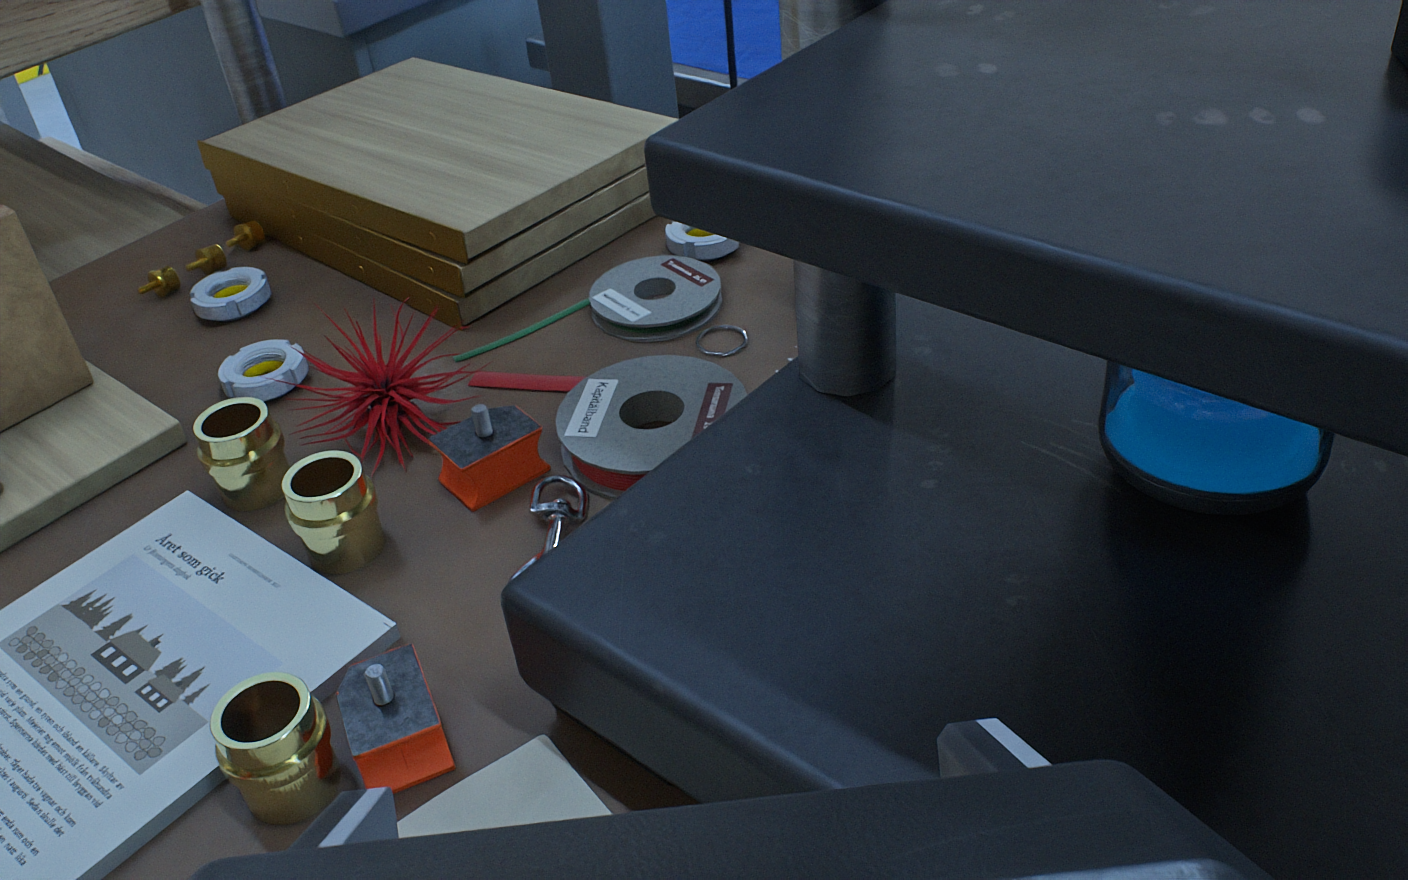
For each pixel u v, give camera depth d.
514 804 0.481
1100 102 0.328
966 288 0.293
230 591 0.588
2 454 0.690
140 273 0.880
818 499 0.490
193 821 0.495
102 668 0.557
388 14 1.327
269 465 0.641
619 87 1.076
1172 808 0.112
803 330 0.536
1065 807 0.112
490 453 0.617
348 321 0.793
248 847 0.482
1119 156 0.302
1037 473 0.486
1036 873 0.101
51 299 0.700
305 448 0.688
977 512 0.473
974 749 0.168
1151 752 0.379
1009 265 0.281
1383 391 0.237
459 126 0.873
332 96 0.947
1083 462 0.488
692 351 0.719
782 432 0.526
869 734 0.397
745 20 1.369
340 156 0.846
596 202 0.811
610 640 0.443
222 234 0.915
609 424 0.638
